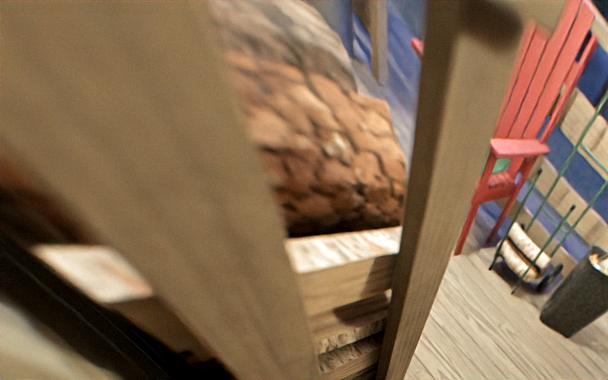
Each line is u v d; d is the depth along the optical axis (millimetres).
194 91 161
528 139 1691
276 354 331
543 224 2799
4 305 277
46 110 148
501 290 1890
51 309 367
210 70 159
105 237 181
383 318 545
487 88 265
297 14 385
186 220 191
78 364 274
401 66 2834
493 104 281
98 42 143
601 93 5798
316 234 408
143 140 163
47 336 281
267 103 313
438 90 245
